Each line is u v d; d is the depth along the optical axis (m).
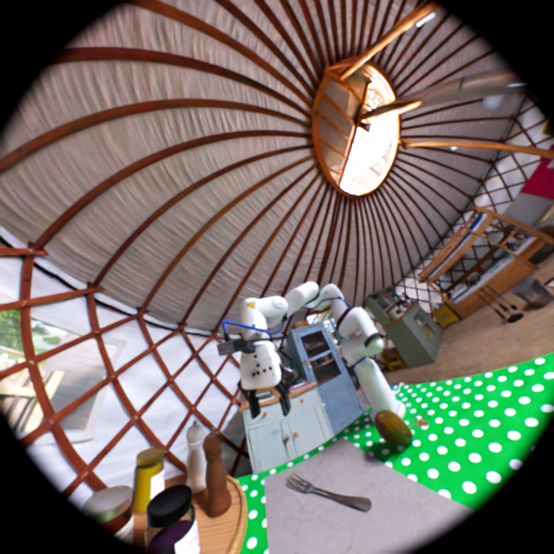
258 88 0.357
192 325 0.975
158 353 0.554
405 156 0.985
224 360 0.987
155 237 0.553
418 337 0.945
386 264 2.160
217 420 0.527
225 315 1.154
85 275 0.259
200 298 0.959
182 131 0.344
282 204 1.112
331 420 0.603
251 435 0.387
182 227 0.659
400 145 0.883
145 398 0.310
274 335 1.776
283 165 0.915
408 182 1.221
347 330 0.384
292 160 0.939
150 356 0.506
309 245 1.526
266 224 1.098
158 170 0.385
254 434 0.394
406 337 1.089
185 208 0.617
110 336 0.327
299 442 0.370
